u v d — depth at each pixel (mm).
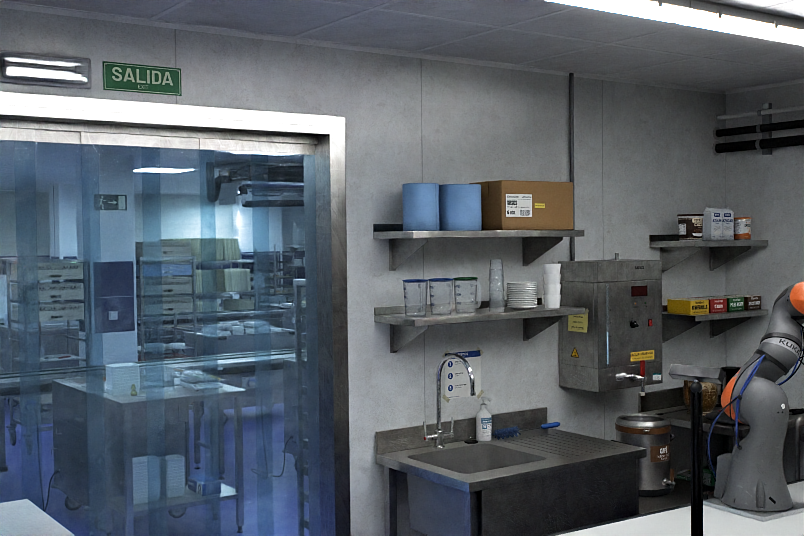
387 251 4314
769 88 5409
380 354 4302
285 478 7628
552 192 4482
